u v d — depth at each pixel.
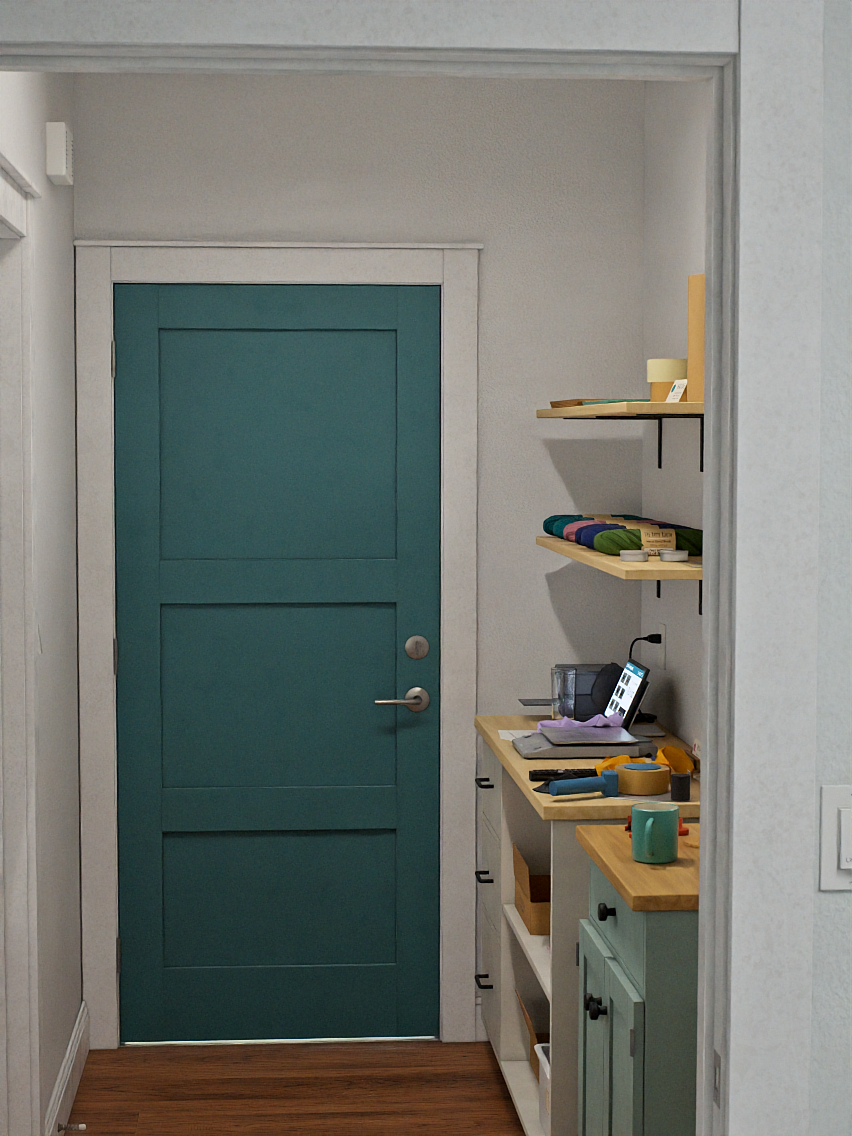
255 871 5.395
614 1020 3.558
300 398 5.329
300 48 2.085
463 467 5.337
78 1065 5.061
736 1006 2.163
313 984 5.410
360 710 5.391
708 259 2.187
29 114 4.228
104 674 5.297
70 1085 4.859
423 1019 5.439
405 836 5.405
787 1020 2.168
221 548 5.336
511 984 4.900
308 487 5.345
